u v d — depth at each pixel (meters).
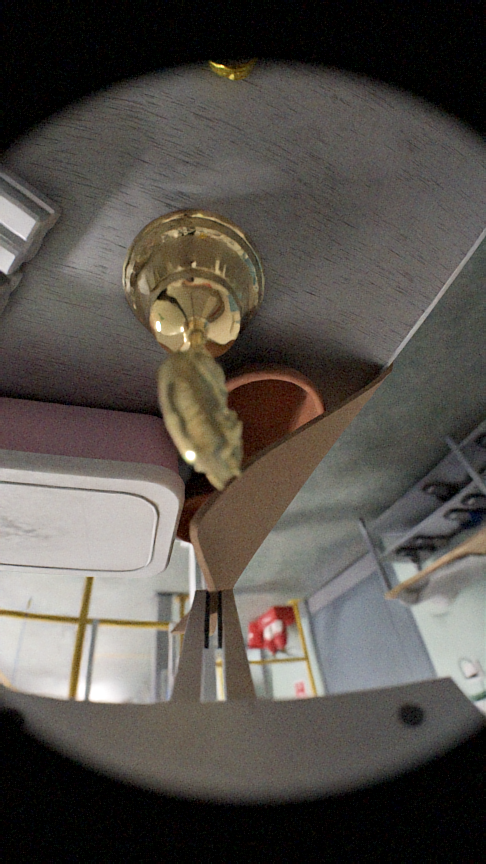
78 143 0.120
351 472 1.536
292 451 0.175
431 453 1.523
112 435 0.196
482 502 1.365
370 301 0.191
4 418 0.181
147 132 0.122
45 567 0.227
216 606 0.149
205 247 0.138
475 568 1.385
